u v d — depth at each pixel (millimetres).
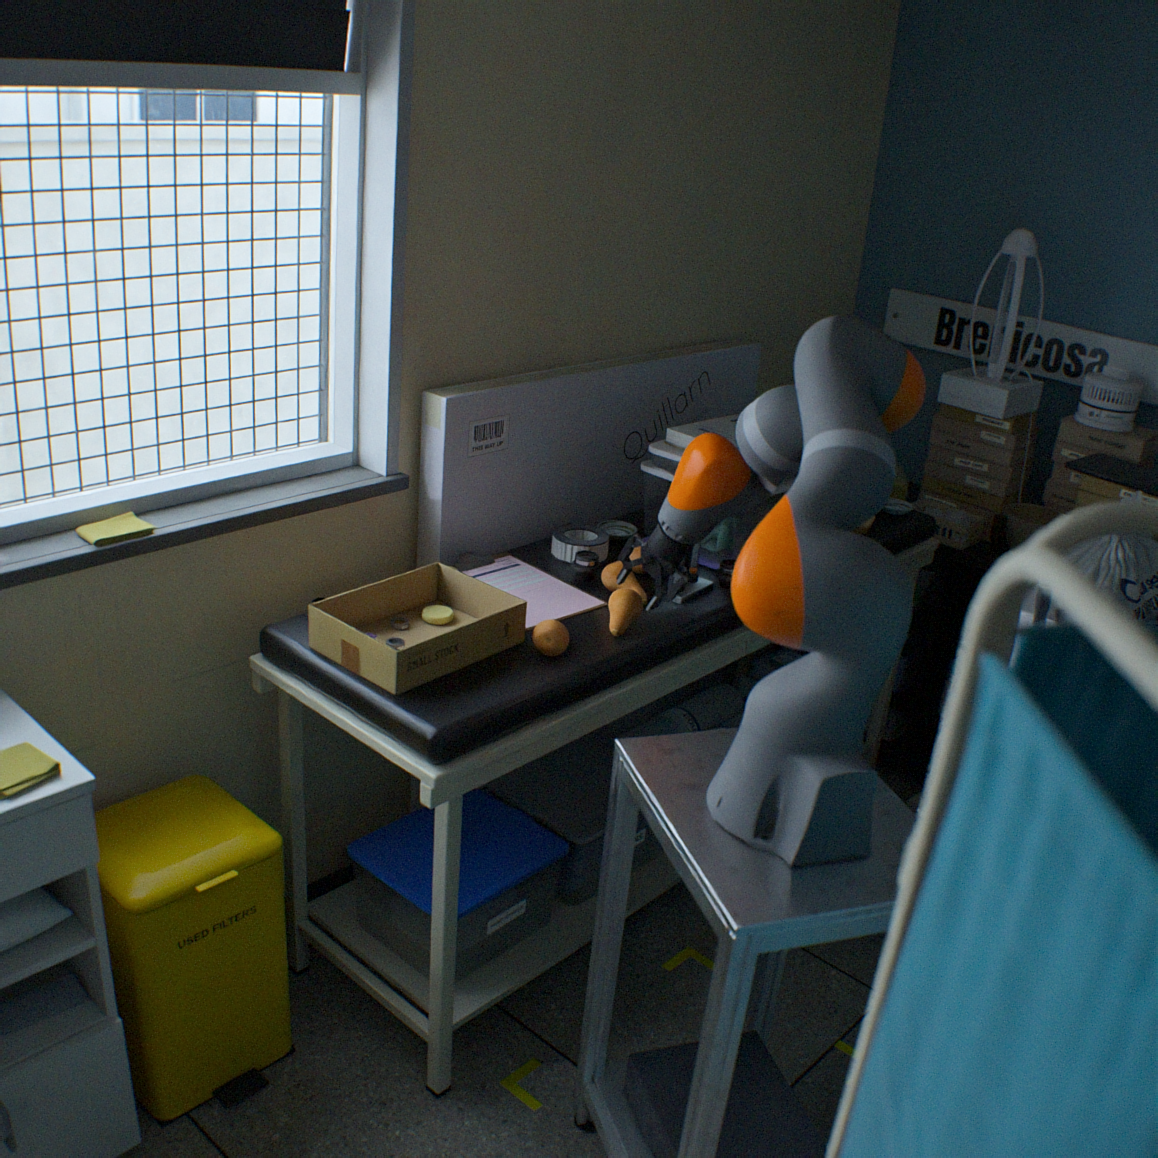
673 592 2210
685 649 2340
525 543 2737
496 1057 2361
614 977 2049
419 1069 2313
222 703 2351
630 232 2787
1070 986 654
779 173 3152
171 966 1992
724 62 2829
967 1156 780
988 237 3326
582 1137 2186
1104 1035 610
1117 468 2868
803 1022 2517
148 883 1940
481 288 2497
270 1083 2241
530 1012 2489
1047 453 3368
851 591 1504
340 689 2029
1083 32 2990
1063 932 677
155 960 1961
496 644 2142
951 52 3254
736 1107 1974
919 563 3078
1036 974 708
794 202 3251
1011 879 757
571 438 2734
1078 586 676
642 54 2611
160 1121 2107
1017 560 752
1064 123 3091
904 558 2973
